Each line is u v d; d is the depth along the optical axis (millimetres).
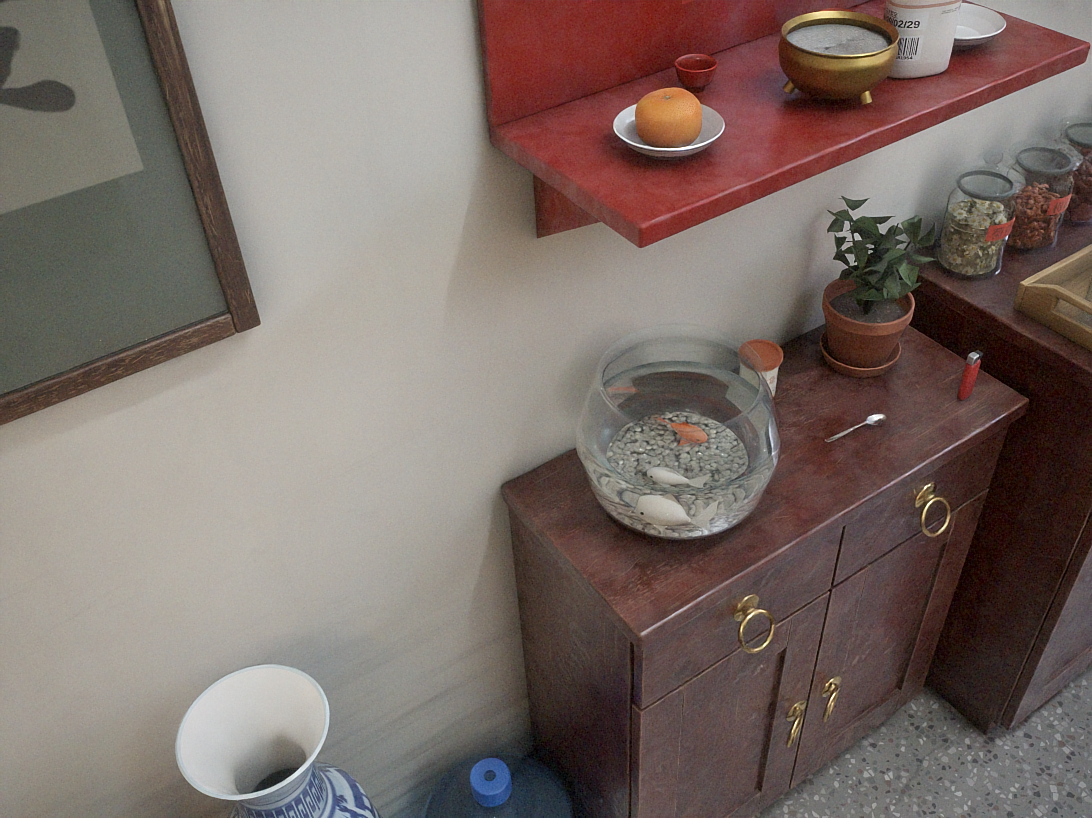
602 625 1265
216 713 1159
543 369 1283
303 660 1319
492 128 1033
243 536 1150
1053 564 1583
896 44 1005
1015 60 1097
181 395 1007
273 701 1185
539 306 1220
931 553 1579
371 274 1058
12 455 939
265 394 1063
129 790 1265
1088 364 1387
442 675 1512
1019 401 1427
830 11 1055
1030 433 1518
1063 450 1480
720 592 1211
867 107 1027
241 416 1061
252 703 1182
